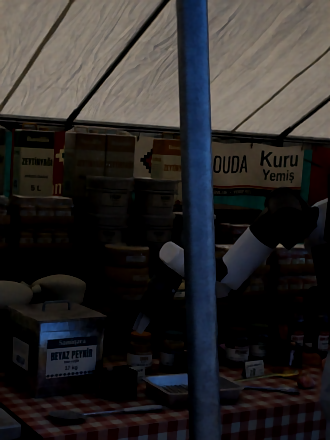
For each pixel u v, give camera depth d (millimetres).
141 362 2786
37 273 3095
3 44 5019
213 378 1067
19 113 5886
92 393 2554
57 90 5690
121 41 5264
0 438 2097
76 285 2979
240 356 2951
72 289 2969
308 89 6402
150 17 5005
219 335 3175
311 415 2607
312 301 2730
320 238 2130
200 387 1064
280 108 6610
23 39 5017
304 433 2604
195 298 1067
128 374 2507
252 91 6149
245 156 6873
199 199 1067
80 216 3503
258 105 6464
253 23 5223
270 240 2164
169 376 2641
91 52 5327
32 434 2219
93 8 4867
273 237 2159
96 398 2506
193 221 1069
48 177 3537
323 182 7330
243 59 5633
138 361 2785
